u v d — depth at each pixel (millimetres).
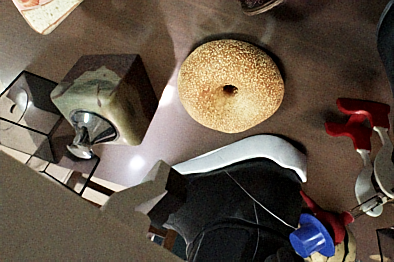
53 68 340
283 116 309
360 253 561
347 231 430
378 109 259
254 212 285
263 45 246
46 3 191
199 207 353
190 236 352
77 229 54
